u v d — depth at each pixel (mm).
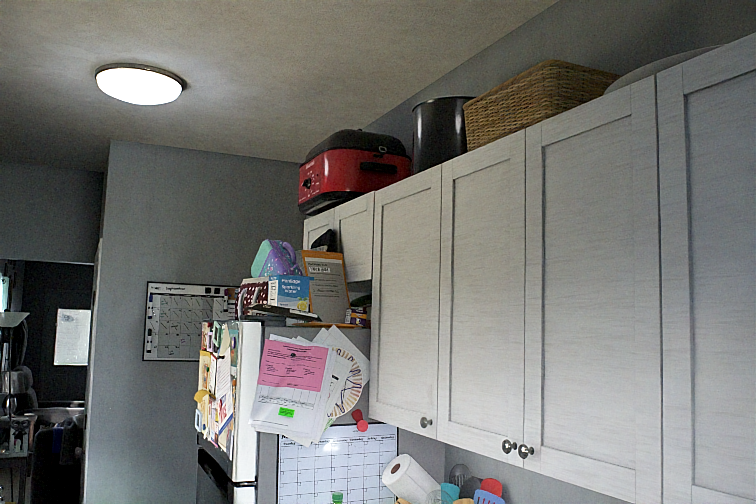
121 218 3573
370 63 2473
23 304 10151
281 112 3075
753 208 983
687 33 1510
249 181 3886
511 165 1552
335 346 2162
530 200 1477
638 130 1197
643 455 1130
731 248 1013
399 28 2174
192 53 2417
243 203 3859
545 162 1450
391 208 2158
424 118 2022
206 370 2466
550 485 1831
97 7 2066
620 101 1243
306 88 2754
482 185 1675
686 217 1086
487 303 1616
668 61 1184
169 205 3685
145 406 3536
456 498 2029
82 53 2431
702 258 1061
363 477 2166
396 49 2341
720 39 1426
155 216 3648
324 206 2683
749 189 992
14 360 8808
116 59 2485
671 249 1110
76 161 4120
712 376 1027
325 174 2558
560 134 1398
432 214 1886
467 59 2409
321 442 2119
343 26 2171
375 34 2225
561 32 1931
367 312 2428
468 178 1738
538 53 2026
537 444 1391
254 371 2052
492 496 1879
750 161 993
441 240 1828
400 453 2229
